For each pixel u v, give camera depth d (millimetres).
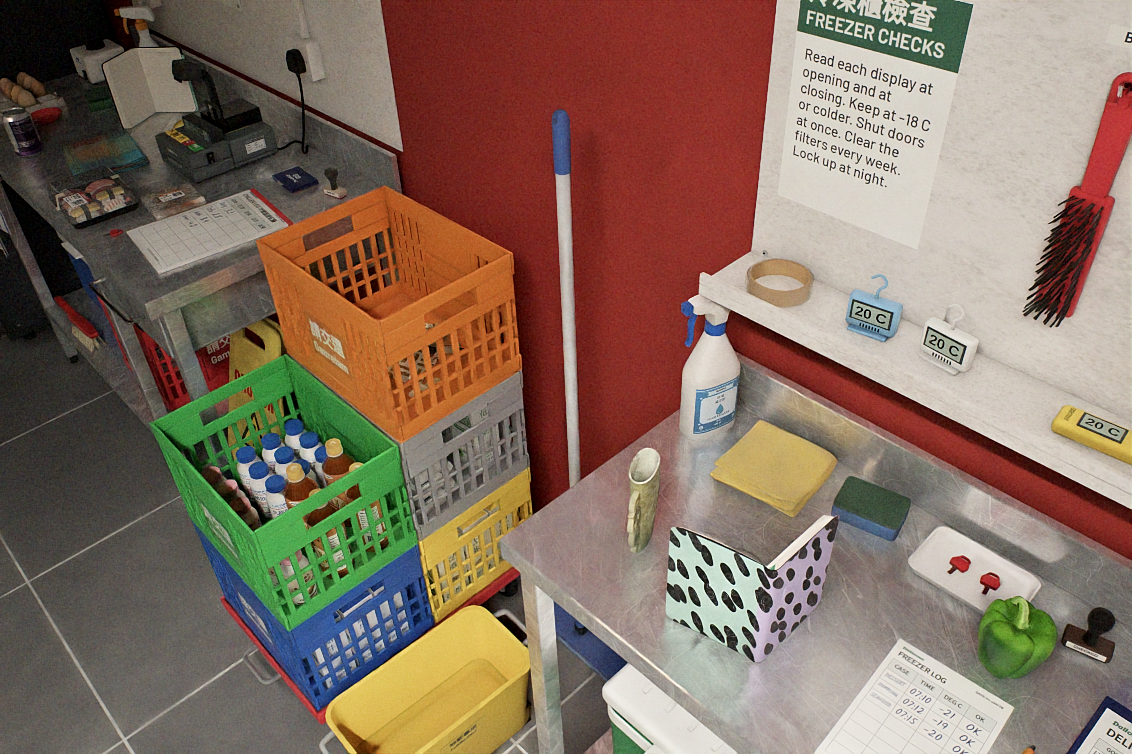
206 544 1900
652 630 1160
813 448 1368
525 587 1344
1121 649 1110
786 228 1255
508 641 1900
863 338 1150
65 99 2539
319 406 1858
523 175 1695
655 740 1430
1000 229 1026
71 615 2242
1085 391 1039
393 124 1943
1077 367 1033
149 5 2556
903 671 1099
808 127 1151
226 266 1795
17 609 2260
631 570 1237
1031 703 1059
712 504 1326
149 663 2128
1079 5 859
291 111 2202
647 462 1246
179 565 2360
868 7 1018
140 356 2225
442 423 1713
